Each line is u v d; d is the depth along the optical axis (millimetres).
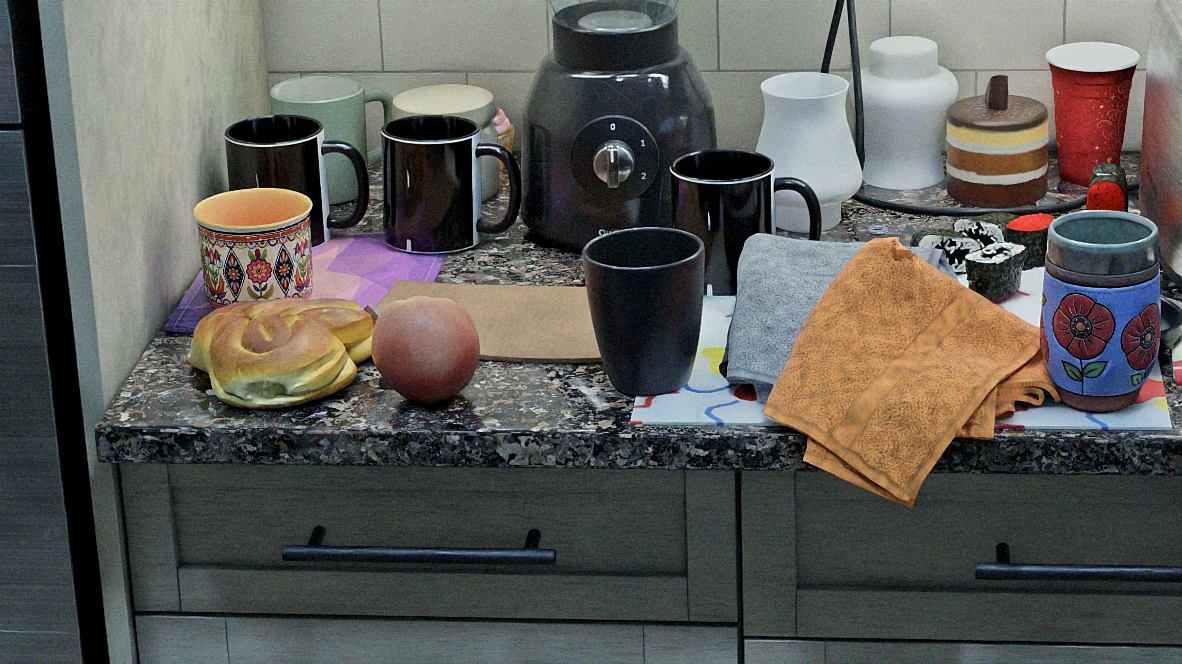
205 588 2156
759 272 2120
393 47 2592
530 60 2582
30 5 2084
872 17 2534
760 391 2045
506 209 2469
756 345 2064
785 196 2358
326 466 2108
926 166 2480
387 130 2375
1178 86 2194
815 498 2075
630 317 2034
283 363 2057
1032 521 2072
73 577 2132
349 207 2488
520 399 2078
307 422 2052
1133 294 1968
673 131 2323
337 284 2306
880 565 2098
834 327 2032
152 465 2122
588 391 2088
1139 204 2390
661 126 2318
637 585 2117
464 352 2049
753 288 2108
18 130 2002
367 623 2153
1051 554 2080
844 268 2062
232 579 2151
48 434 2087
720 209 2220
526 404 2069
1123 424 1994
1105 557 2077
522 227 2425
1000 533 2079
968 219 2319
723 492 2081
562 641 2141
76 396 2206
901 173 2478
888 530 2087
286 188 2355
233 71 2483
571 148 2315
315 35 2595
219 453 2057
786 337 2063
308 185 2364
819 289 2100
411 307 2044
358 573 2138
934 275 2053
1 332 2060
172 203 2282
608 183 2294
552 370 2127
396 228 2365
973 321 2048
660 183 2330
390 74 2602
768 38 2551
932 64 2457
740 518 2118
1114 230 2022
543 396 2082
